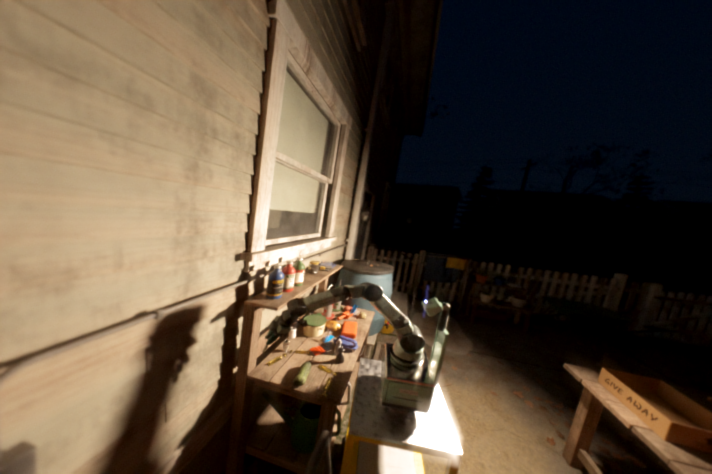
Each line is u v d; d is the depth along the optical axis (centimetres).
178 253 71.1
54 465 52.3
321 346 129.2
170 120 62.4
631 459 141.5
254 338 103.1
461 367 219.6
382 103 305.2
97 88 47.4
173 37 58.8
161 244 66.0
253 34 82.9
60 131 43.9
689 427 89.4
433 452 81.2
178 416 83.4
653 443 90.2
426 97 501.4
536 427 159.7
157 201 62.3
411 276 405.4
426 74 423.7
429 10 291.8
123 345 61.2
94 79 46.5
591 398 129.4
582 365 242.2
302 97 142.1
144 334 66.0
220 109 75.5
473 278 359.3
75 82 44.7
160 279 67.4
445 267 368.7
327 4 128.6
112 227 54.1
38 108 40.5
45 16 39.7
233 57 76.8
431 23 315.3
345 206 238.1
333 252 228.9
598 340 305.3
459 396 182.0
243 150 88.9
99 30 46.0
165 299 70.2
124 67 51.1
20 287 42.3
